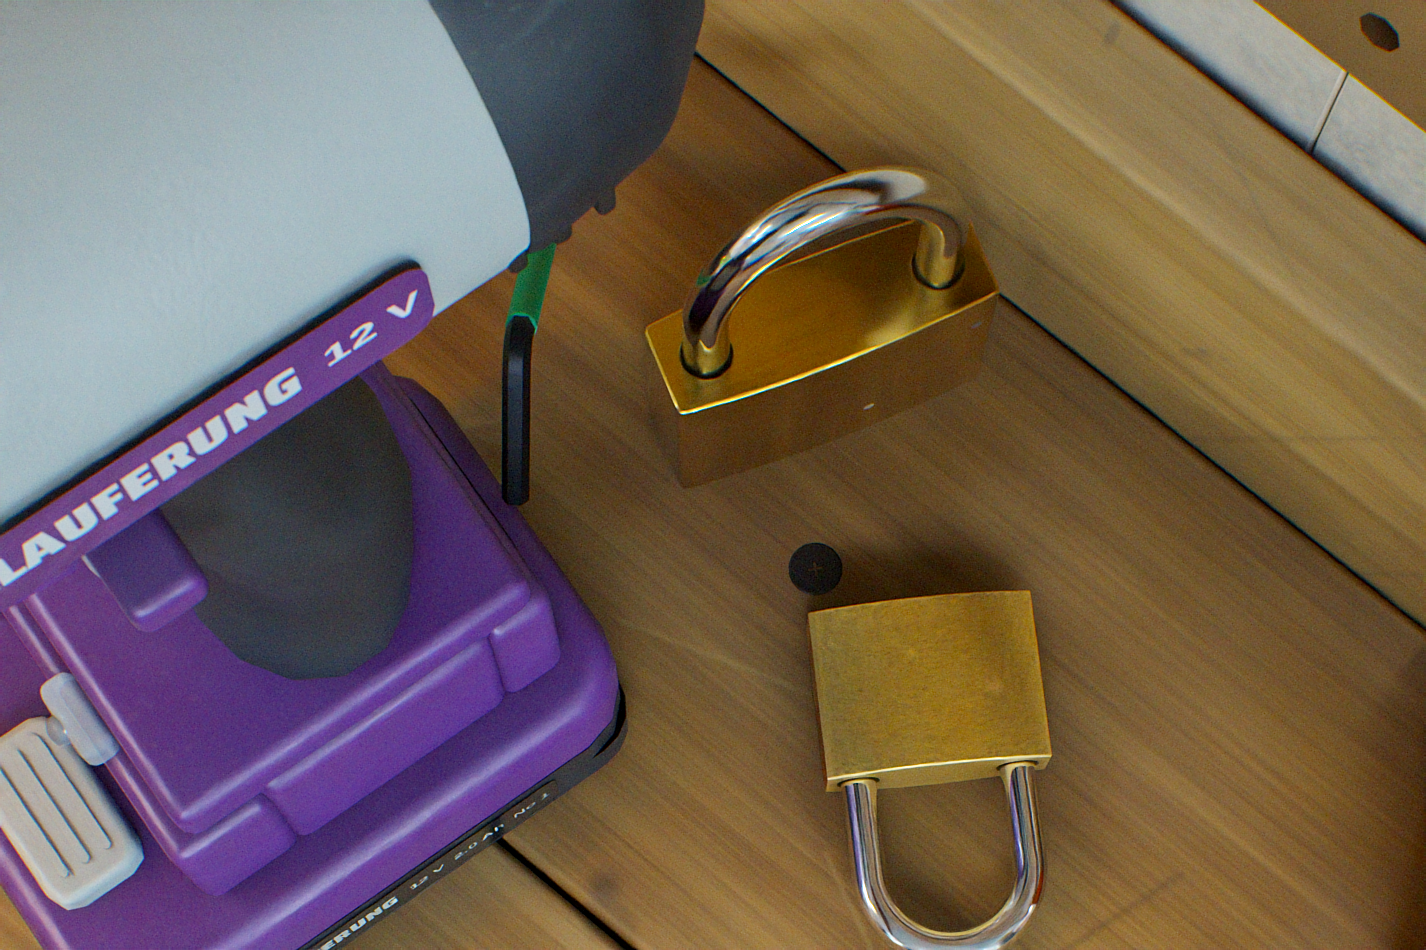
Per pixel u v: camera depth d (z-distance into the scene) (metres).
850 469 0.494
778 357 0.458
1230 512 0.495
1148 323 0.470
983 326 0.473
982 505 0.494
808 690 0.487
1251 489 0.497
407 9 0.265
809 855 0.481
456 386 0.495
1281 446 0.474
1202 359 0.467
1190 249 0.437
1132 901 0.481
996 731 0.471
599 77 0.277
